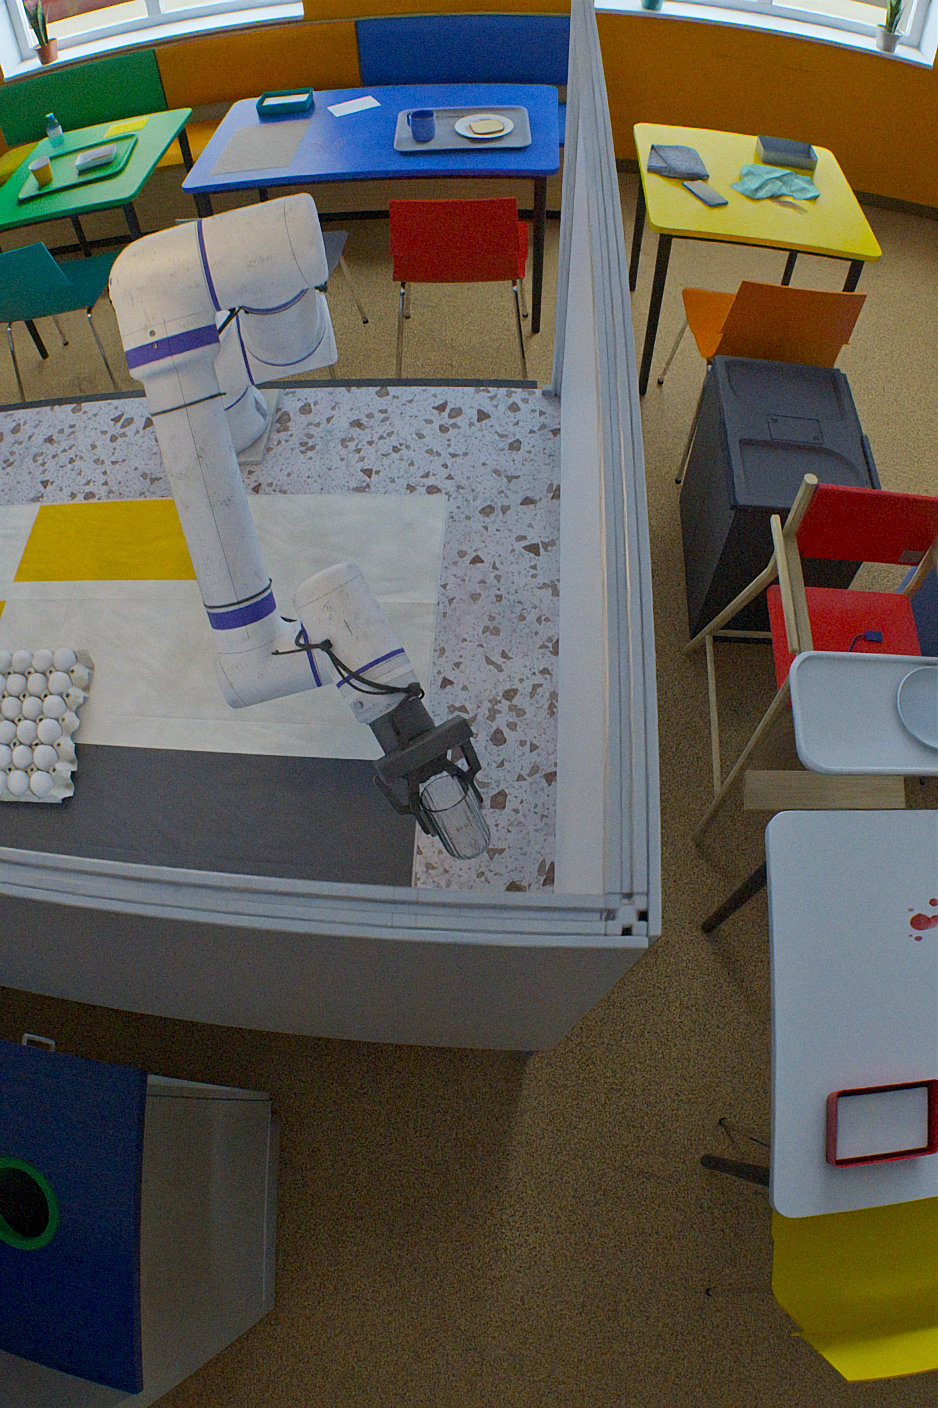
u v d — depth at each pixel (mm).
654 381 2899
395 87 2624
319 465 1728
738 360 2102
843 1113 1207
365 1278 1711
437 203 2113
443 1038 1060
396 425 1774
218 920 400
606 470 518
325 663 1135
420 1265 1731
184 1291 1152
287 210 964
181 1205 1208
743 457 1969
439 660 1534
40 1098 1081
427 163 2340
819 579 2136
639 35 2858
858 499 1596
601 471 519
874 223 3459
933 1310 1171
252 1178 1617
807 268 3246
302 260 991
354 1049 1968
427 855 1383
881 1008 1306
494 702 1500
